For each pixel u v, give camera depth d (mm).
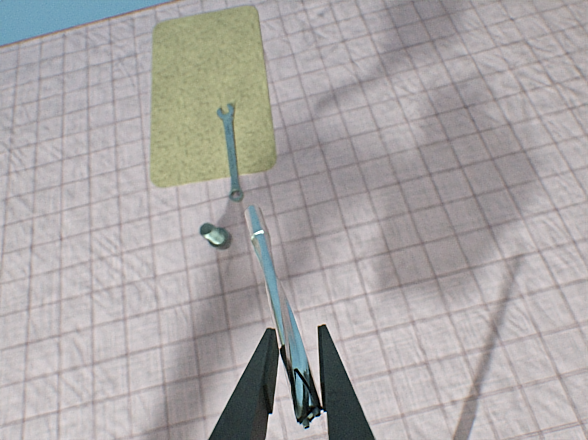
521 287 378
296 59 520
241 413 102
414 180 434
